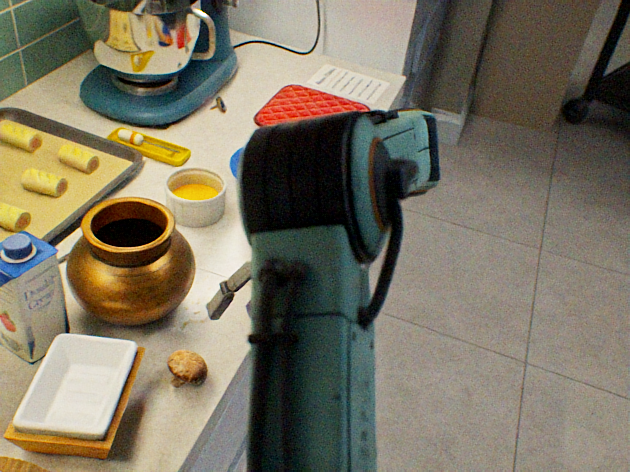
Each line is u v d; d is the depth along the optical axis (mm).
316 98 1293
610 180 3009
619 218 2790
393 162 341
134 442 696
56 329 764
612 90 3234
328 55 1471
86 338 728
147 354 784
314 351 275
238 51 1440
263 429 271
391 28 1392
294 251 288
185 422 719
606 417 1997
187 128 1179
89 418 683
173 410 729
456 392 1999
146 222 864
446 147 3098
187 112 1185
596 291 2424
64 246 911
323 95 1305
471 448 1858
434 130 509
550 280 2443
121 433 702
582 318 2308
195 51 1305
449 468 1802
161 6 1238
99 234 852
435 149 509
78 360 732
